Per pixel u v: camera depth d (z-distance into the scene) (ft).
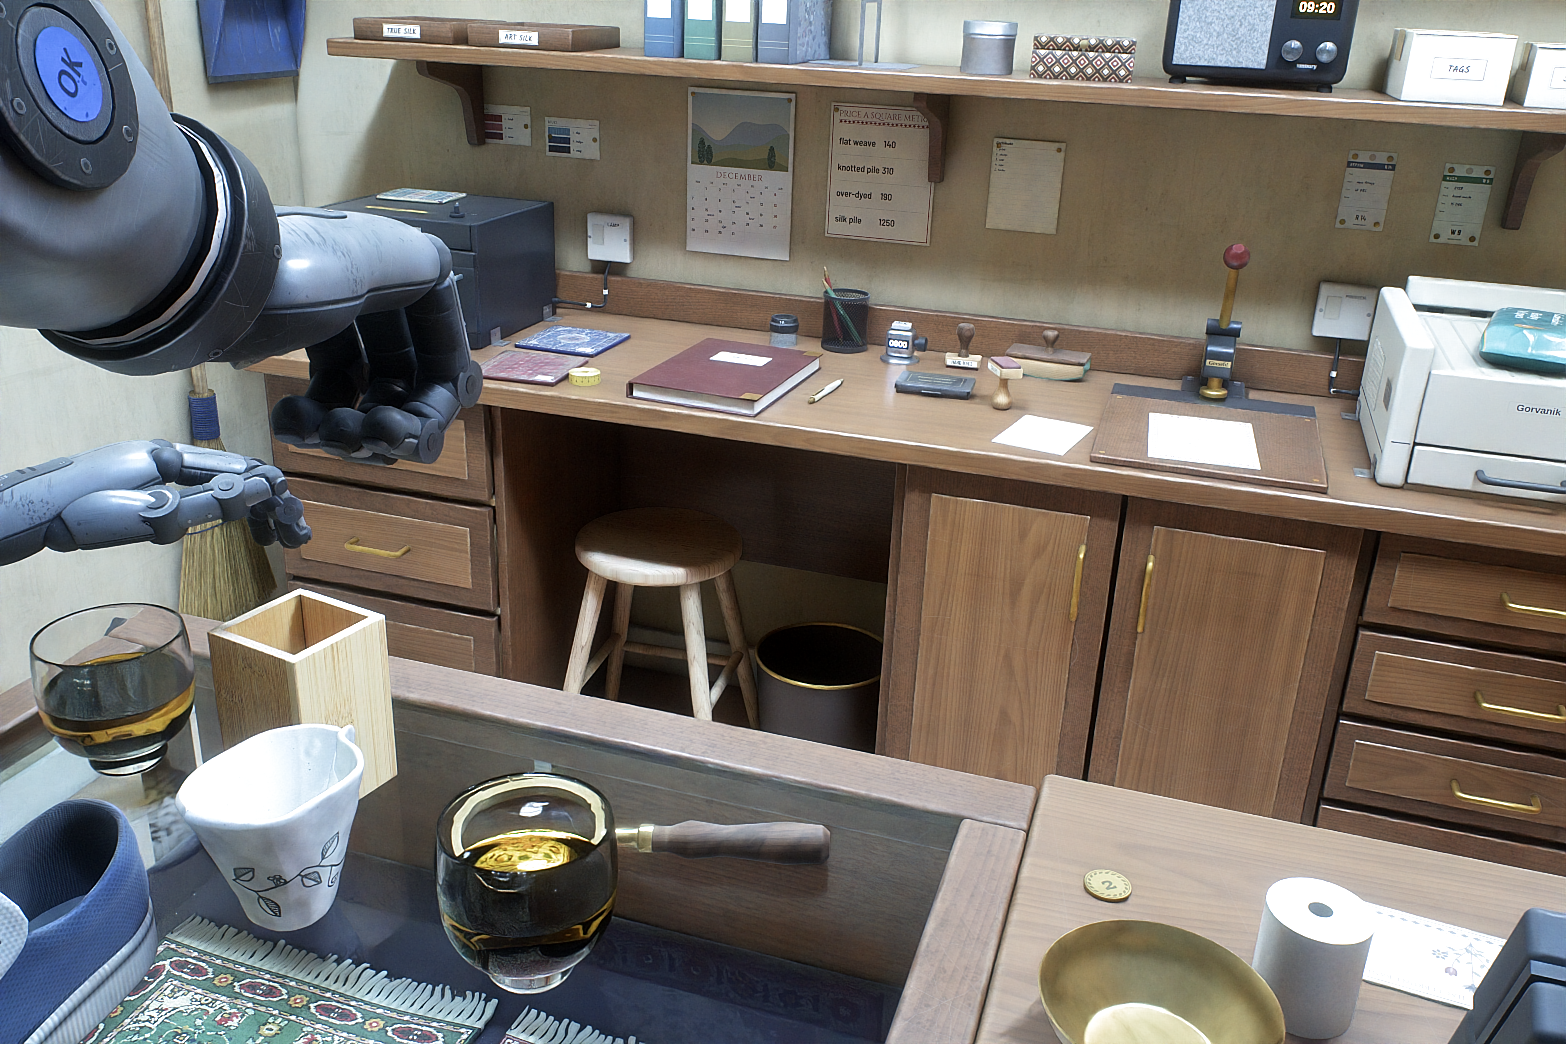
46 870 2.166
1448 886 2.508
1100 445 6.182
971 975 2.234
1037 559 6.311
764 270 8.045
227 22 7.834
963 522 6.362
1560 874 6.066
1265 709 6.218
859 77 6.673
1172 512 6.041
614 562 7.336
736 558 7.568
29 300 0.924
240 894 2.239
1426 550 5.754
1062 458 6.112
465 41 7.467
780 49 6.808
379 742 2.658
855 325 7.885
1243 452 6.149
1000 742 6.711
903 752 6.919
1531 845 6.075
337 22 8.349
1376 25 6.616
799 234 7.900
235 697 2.527
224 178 1.061
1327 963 2.072
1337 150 6.862
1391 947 2.332
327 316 1.173
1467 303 6.593
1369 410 6.475
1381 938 2.353
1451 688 5.917
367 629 2.558
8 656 7.113
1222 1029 2.068
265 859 2.154
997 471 6.162
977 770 6.809
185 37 7.653
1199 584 6.109
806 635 8.064
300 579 7.842
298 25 8.303
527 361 7.182
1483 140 6.645
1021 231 7.496
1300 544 5.913
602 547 7.529
